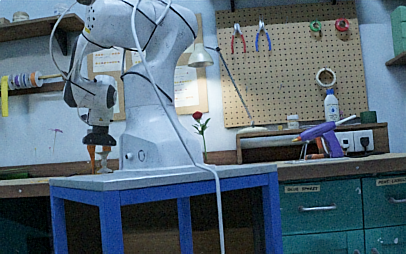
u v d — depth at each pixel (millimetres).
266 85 1809
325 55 1793
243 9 1832
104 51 1888
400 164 1094
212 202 1806
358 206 1146
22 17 1809
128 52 1879
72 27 1851
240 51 1825
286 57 1807
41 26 1790
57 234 851
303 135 1332
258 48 1819
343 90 1780
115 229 573
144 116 775
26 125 1915
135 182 599
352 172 1104
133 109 789
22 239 1613
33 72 1829
